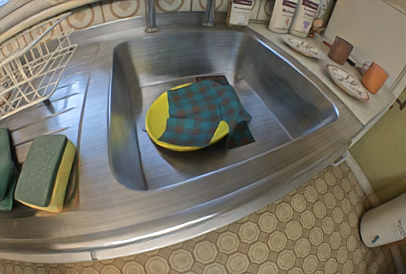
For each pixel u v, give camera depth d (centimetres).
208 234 86.9
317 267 69.0
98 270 63.9
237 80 58.7
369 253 65.4
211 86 47.1
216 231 88.2
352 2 45.3
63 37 37.0
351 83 36.2
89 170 16.8
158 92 51.4
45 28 31.6
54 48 37.8
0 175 10.7
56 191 13.2
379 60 45.4
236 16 47.3
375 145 91.1
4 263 37.4
